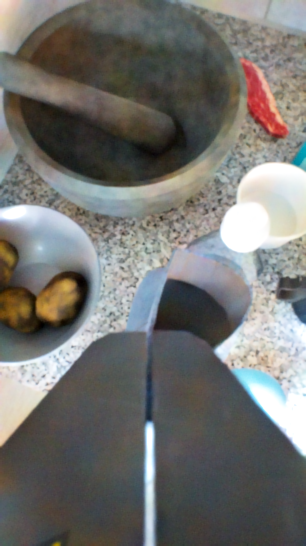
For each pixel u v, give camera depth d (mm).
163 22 411
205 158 345
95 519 53
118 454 64
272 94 515
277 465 62
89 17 404
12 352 372
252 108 497
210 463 62
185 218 465
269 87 518
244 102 366
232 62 377
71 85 372
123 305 435
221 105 404
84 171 457
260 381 361
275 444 66
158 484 58
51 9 449
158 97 480
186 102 463
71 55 429
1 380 719
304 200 435
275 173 434
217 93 413
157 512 54
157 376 83
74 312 379
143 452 64
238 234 249
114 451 64
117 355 90
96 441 66
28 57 382
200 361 88
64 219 393
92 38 426
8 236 419
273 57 532
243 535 51
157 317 235
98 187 337
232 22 550
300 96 515
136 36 433
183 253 160
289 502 56
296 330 428
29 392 924
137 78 472
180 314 202
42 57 400
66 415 72
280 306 435
